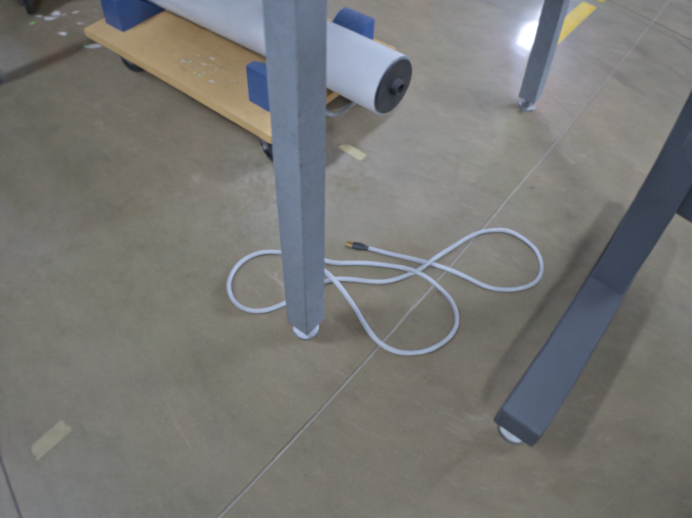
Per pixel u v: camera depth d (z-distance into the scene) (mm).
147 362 938
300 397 910
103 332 969
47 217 1125
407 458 851
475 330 990
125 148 1250
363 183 1195
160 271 1050
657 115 1381
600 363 951
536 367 815
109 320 984
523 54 1513
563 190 1200
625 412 894
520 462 846
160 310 1000
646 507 794
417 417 892
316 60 563
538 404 779
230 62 1235
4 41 1546
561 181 1216
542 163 1248
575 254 1095
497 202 1172
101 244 1085
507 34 1574
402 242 1104
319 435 872
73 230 1105
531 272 1067
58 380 909
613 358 957
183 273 1049
